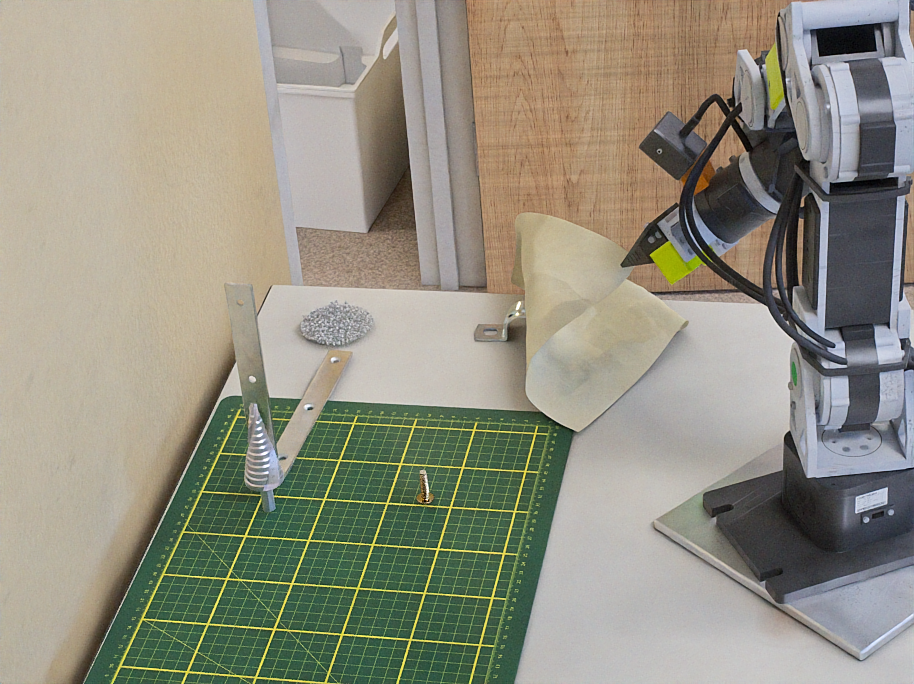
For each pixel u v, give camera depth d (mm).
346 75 3701
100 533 1534
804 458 1433
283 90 3244
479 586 1472
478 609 1451
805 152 1318
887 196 1329
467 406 1665
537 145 3004
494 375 1699
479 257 3172
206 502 1578
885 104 1283
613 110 2966
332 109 3244
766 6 2865
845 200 1329
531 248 1751
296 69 3675
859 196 1328
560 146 3003
